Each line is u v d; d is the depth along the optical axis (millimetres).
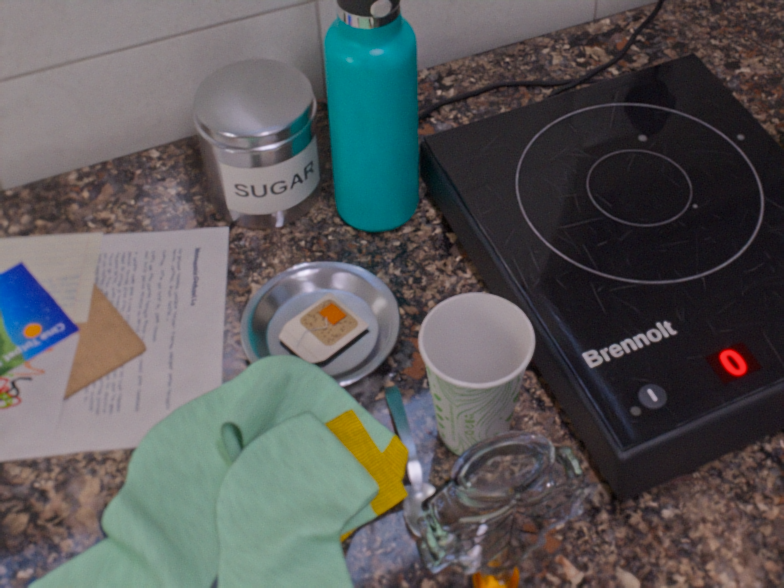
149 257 1018
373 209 1024
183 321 971
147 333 961
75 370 929
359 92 936
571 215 991
